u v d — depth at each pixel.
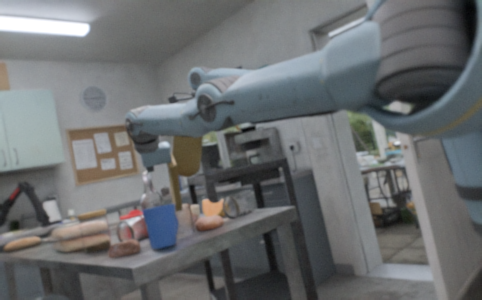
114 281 1.396
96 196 4.151
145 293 0.946
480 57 0.393
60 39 3.601
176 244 1.091
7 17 2.930
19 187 3.357
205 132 0.838
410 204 4.587
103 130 4.325
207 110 0.751
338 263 3.325
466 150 0.572
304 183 3.289
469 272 2.074
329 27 3.284
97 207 4.138
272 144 3.491
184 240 1.128
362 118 30.376
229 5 3.640
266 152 3.525
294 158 3.432
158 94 4.908
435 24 0.437
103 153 4.277
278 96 0.616
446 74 0.431
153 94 4.858
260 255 3.414
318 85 0.553
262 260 3.403
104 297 1.363
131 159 4.486
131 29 3.714
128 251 1.096
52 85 4.056
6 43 3.433
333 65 0.520
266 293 2.646
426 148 1.939
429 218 1.792
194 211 1.522
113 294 1.386
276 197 3.199
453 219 2.053
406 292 2.677
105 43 3.925
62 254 1.416
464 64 0.432
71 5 3.017
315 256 3.207
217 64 4.126
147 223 1.061
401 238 4.031
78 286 1.436
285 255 1.313
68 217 3.908
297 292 1.294
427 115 0.438
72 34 3.548
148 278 0.935
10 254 1.809
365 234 3.273
